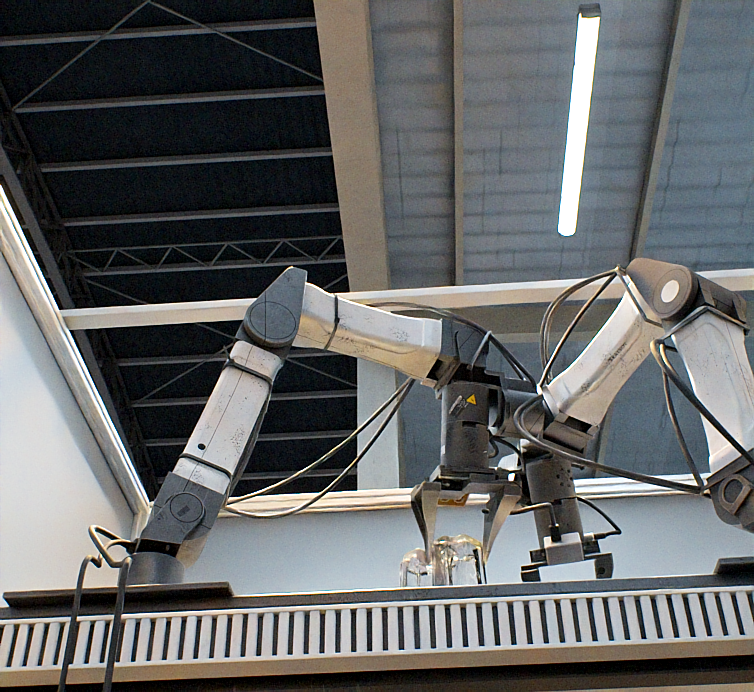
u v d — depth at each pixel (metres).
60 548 1.757
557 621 0.823
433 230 7.030
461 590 0.887
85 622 0.848
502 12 5.731
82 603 0.906
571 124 5.520
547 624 0.820
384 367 7.070
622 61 5.969
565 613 0.824
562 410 1.303
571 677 0.834
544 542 1.227
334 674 0.848
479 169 6.603
